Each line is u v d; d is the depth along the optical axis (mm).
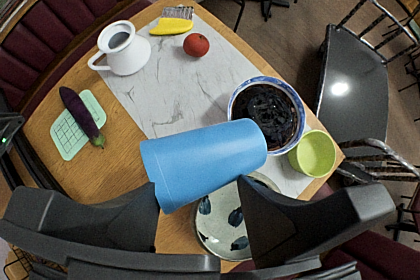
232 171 139
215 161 133
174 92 415
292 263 68
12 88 564
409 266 296
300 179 409
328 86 919
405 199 1188
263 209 92
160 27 409
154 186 119
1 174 377
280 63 1226
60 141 393
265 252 88
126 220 73
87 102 404
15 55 468
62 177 390
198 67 421
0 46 359
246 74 424
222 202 380
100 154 399
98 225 52
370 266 460
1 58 396
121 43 411
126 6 830
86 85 411
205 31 431
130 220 77
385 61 929
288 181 408
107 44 339
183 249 389
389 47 1323
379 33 1332
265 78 347
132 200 83
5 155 367
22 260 321
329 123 902
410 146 1233
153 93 413
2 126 159
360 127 909
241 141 140
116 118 407
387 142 1219
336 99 915
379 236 516
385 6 1417
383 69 959
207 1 1254
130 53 357
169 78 417
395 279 318
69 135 396
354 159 752
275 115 335
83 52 725
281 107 334
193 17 433
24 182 382
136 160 401
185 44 374
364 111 919
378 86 942
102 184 394
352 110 915
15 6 307
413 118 1262
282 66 1225
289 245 65
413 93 1292
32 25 437
